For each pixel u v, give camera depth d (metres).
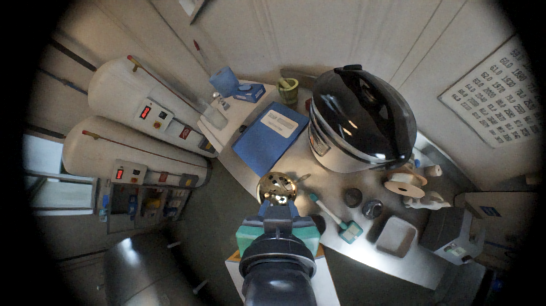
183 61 0.646
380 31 0.102
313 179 0.325
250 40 0.350
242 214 1.146
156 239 0.636
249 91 0.533
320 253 0.226
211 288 0.639
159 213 0.808
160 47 0.350
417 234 0.134
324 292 0.136
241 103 0.603
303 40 0.261
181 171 0.891
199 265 0.852
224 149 0.441
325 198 0.295
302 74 0.407
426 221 0.136
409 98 0.180
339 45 0.212
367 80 0.115
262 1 0.146
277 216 0.075
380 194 0.249
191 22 0.244
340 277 0.581
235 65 0.626
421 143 0.214
